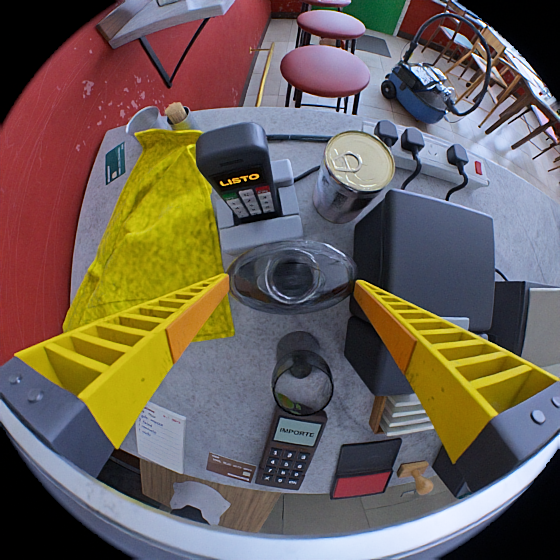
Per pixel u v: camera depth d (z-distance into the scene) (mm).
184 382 289
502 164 1241
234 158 125
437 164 256
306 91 529
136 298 276
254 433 284
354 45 593
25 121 121
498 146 1248
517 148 1244
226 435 284
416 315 81
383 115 1271
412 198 167
